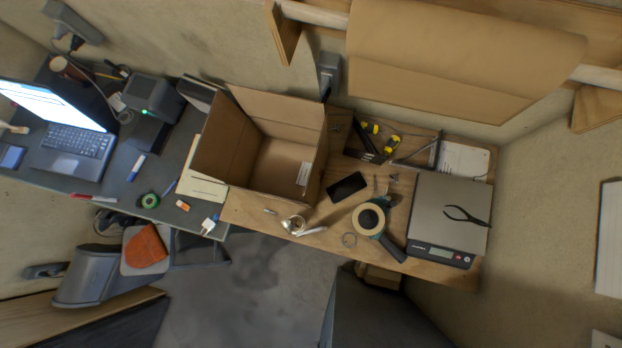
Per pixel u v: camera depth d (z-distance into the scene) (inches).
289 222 20.88
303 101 17.75
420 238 23.03
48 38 32.40
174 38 24.34
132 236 39.92
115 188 31.34
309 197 20.33
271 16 13.09
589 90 15.21
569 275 15.66
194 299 56.41
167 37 24.50
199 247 58.73
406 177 26.32
